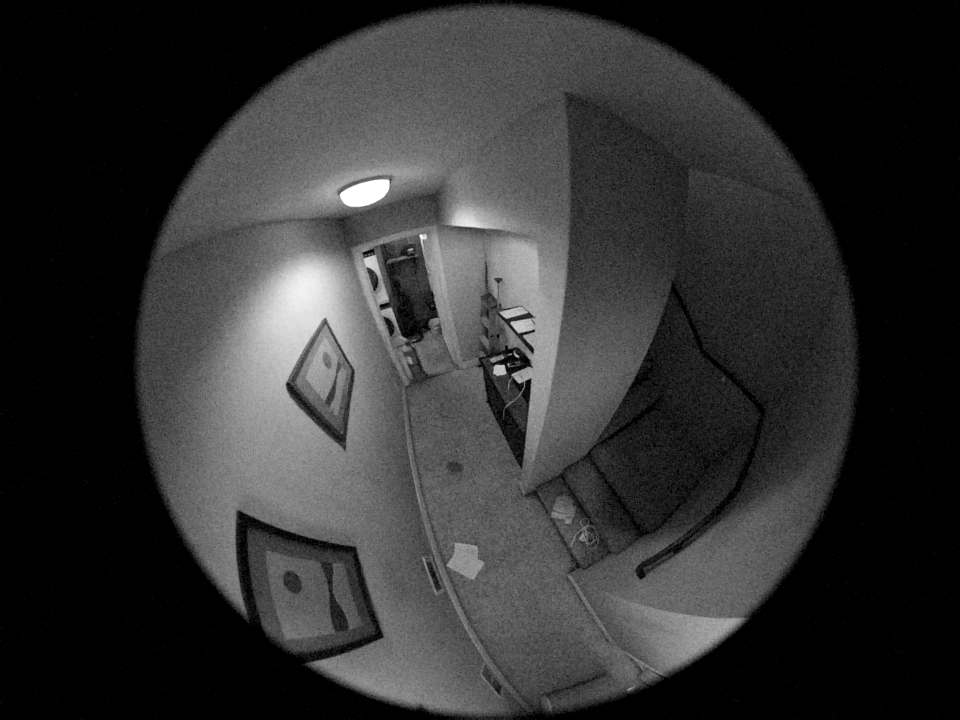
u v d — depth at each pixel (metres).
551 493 1.578
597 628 0.526
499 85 0.132
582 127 0.199
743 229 0.468
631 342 0.715
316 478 0.546
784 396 0.406
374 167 0.462
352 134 0.188
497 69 0.085
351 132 0.178
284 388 0.542
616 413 1.533
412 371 2.893
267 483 0.286
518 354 2.061
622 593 0.400
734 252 0.621
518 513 1.605
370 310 2.116
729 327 0.855
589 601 0.719
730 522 0.278
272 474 0.326
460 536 1.441
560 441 1.051
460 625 0.634
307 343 0.778
